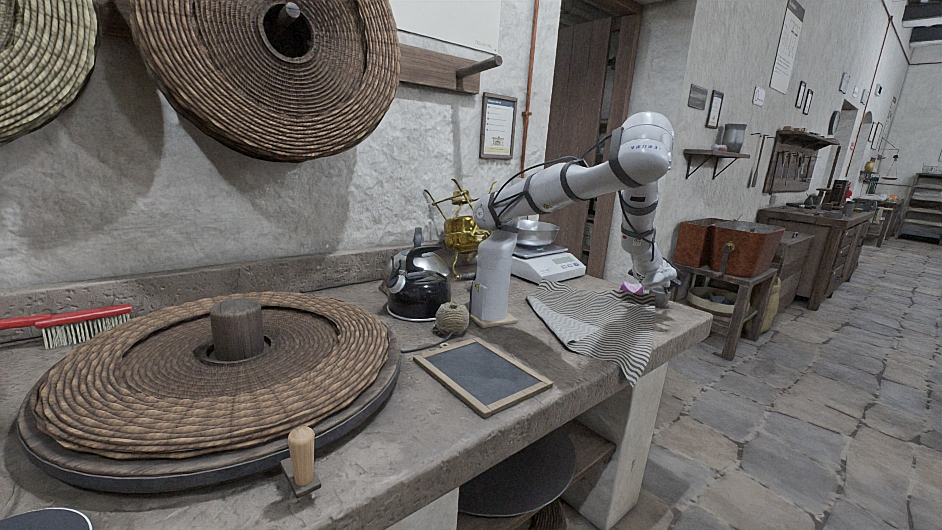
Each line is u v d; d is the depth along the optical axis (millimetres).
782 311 3710
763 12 2985
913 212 8495
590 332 1076
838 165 6279
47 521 437
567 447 1268
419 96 1377
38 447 513
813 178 5202
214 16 824
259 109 893
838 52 4559
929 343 3168
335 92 1003
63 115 854
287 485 546
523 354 945
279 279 1184
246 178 1108
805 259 3793
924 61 8077
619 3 2433
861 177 7686
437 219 1553
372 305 1179
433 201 1495
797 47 3635
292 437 491
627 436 1298
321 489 543
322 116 986
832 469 1761
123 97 908
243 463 522
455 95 1466
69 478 493
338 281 1303
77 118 869
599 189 769
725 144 2927
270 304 950
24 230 859
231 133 872
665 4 2489
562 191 818
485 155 1604
